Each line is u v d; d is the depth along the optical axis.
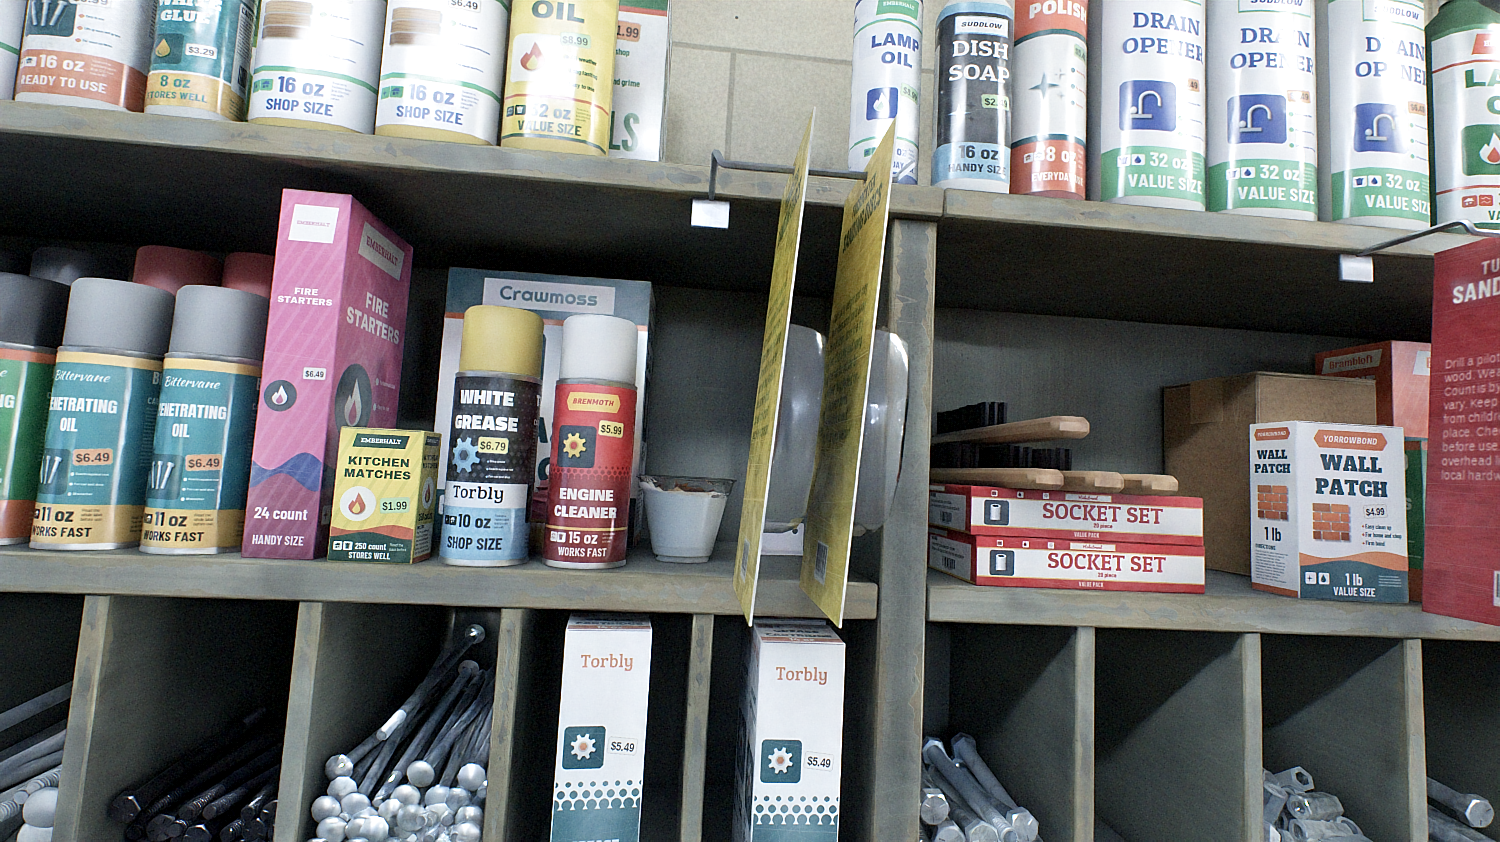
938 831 0.571
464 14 0.547
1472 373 0.549
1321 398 0.733
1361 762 0.613
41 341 0.530
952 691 0.801
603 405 0.548
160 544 0.504
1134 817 0.691
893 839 0.526
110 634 0.496
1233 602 0.567
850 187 0.553
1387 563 0.589
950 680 0.808
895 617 0.540
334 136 0.517
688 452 0.805
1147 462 0.858
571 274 0.792
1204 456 0.791
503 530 0.530
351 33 0.547
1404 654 0.582
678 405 0.809
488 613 0.770
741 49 0.913
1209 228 0.580
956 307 0.850
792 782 0.489
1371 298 0.725
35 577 0.485
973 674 0.747
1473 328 0.553
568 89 0.548
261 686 0.680
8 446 0.513
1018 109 0.611
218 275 0.643
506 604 0.513
